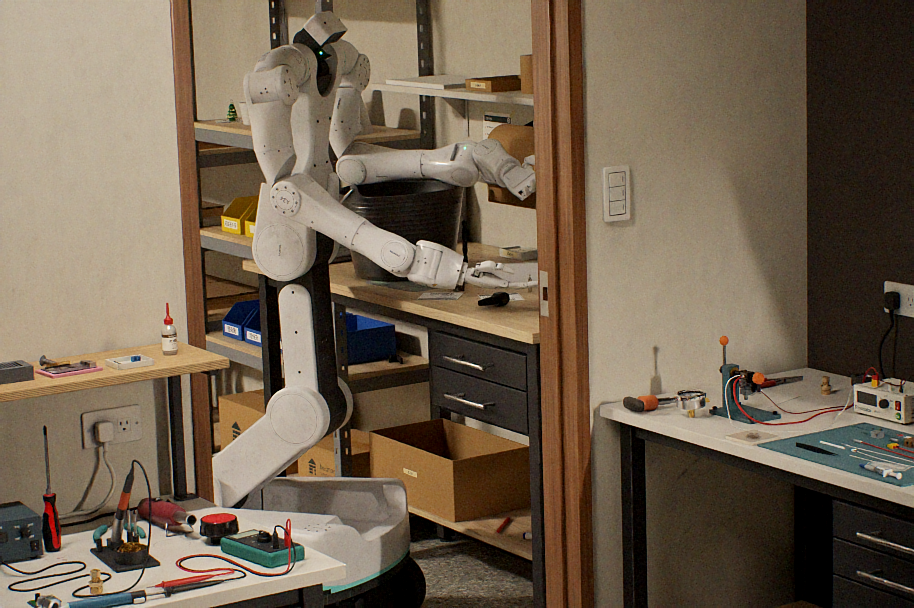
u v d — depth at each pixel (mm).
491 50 6103
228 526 3907
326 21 5280
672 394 4901
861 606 4225
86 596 3636
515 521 5893
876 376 4620
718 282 4971
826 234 5040
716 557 5076
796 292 5102
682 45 4826
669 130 4838
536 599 5094
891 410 4567
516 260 5931
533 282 5089
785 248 5066
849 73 4911
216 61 7528
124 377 3944
